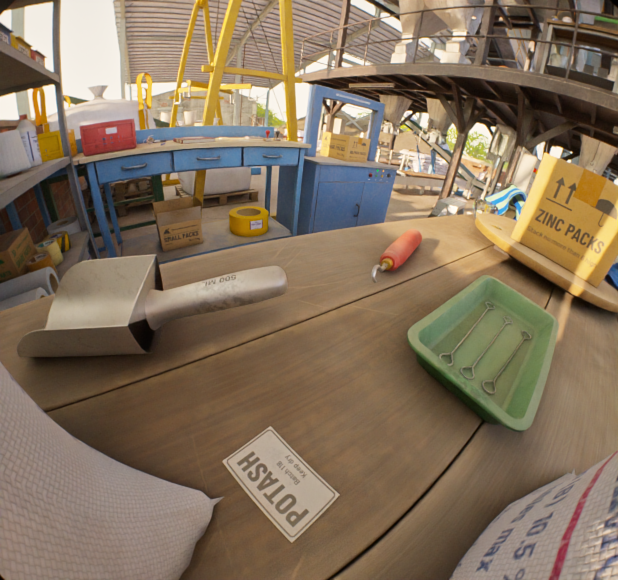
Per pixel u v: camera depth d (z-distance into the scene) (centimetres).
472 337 25.1
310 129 176.9
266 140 155.5
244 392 17.8
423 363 20.7
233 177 292.1
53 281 60.5
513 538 6.0
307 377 19.6
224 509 11.1
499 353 23.4
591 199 30.2
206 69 146.6
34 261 64.7
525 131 263.9
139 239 172.2
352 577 8.8
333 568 9.2
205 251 165.9
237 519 10.8
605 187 27.4
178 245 164.4
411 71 284.3
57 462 5.6
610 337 28.7
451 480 13.3
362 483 13.3
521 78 179.7
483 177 1185.1
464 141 353.0
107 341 14.6
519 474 13.2
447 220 64.4
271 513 11.3
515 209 71.1
